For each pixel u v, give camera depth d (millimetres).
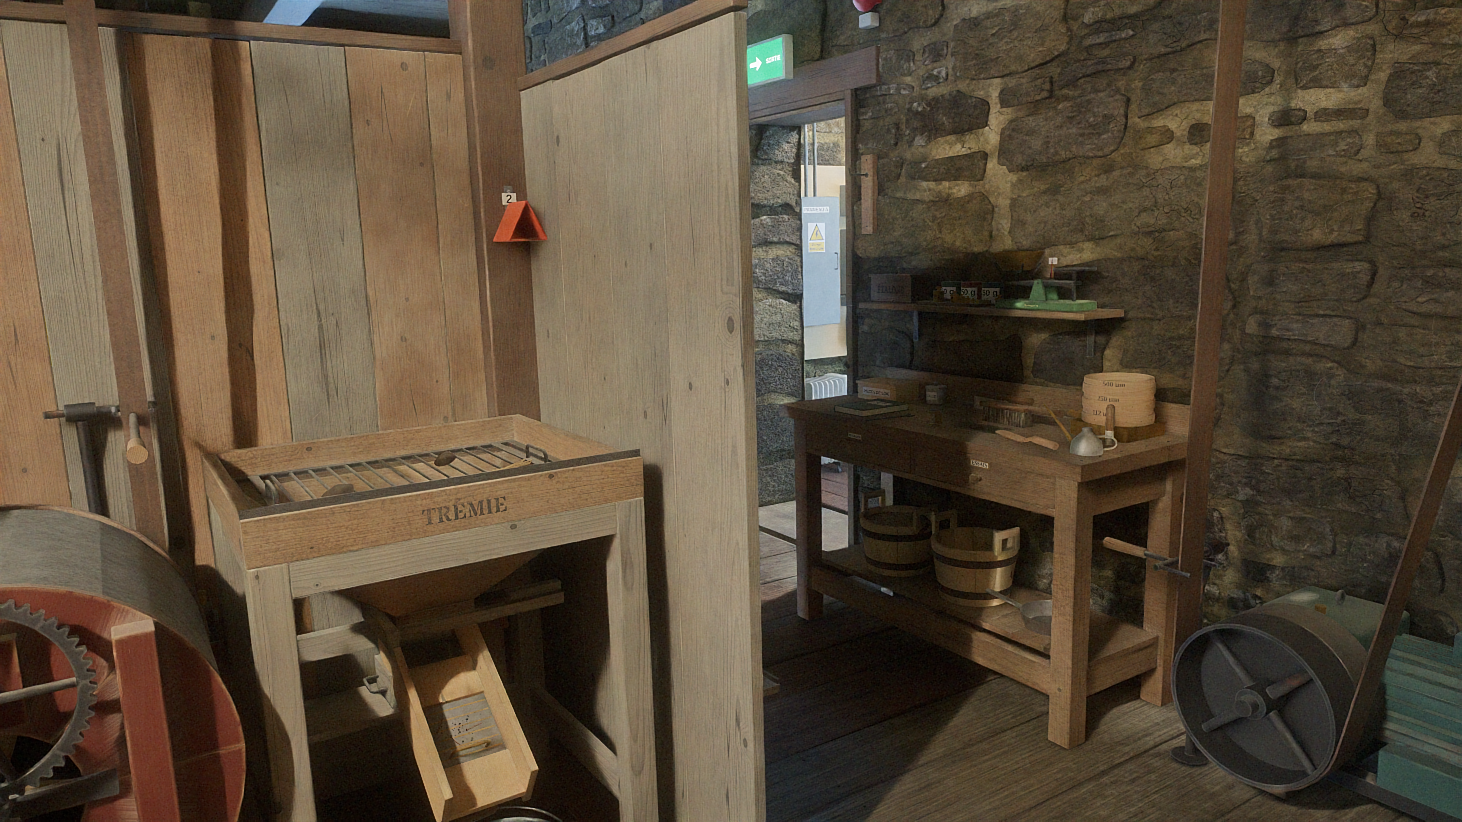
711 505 2043
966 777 2693
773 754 2847
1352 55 2482
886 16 3852
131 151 2236
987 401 3273
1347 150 2521
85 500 2276
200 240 2334
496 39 2594
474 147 2616
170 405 2345
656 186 2078
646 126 2083
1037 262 3288
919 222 3835
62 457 2240
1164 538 2970
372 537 1833
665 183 2045
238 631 2352
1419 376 2458
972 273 3660
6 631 1487
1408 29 2373
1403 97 2399
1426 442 2449
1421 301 2417
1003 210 3493
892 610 3430
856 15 4001
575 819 2559
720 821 2175
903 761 2788
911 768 2752
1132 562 3218
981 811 2532
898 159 3899
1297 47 2607
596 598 2614
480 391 2759
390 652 2201
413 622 2184
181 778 1647
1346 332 2569
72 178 2183
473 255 2697
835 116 4975
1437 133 2357
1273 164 2694
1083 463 2631
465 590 2201
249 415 2442
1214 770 2690
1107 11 3045
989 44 3444
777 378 5445
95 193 1959
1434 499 2017
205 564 2431
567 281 2528
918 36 3742
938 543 3337
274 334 2449
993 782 2664
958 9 3559
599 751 2419
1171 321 3004
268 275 2424
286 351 2468
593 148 2310
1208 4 2803
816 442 3660
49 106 2143
